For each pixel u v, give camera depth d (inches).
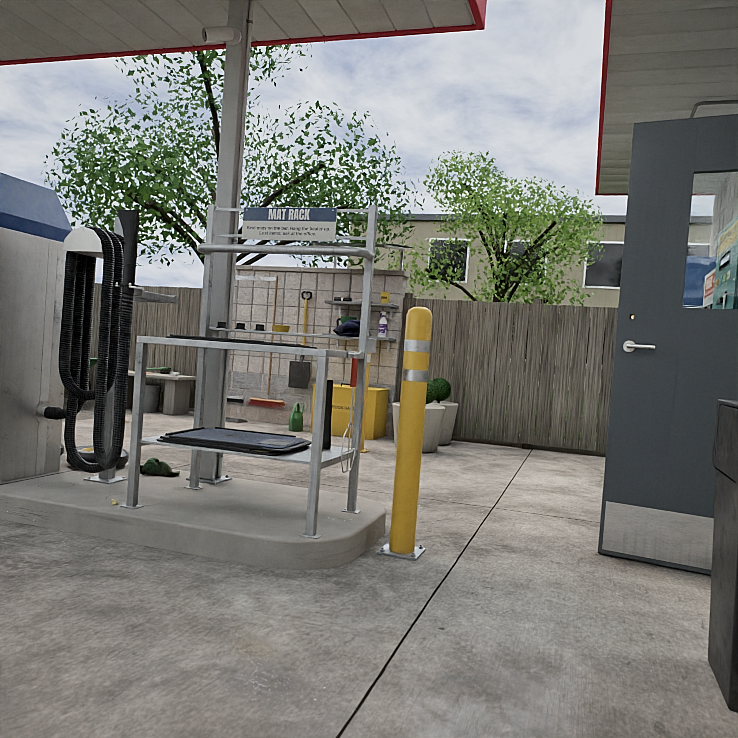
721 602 76.53
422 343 115.97
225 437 120.75
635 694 72.84
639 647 85.43
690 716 68.98
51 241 136.75
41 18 158.50
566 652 82.30
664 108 174.36
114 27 160.24
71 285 130.05
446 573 109.29
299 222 129.47
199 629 81.13
